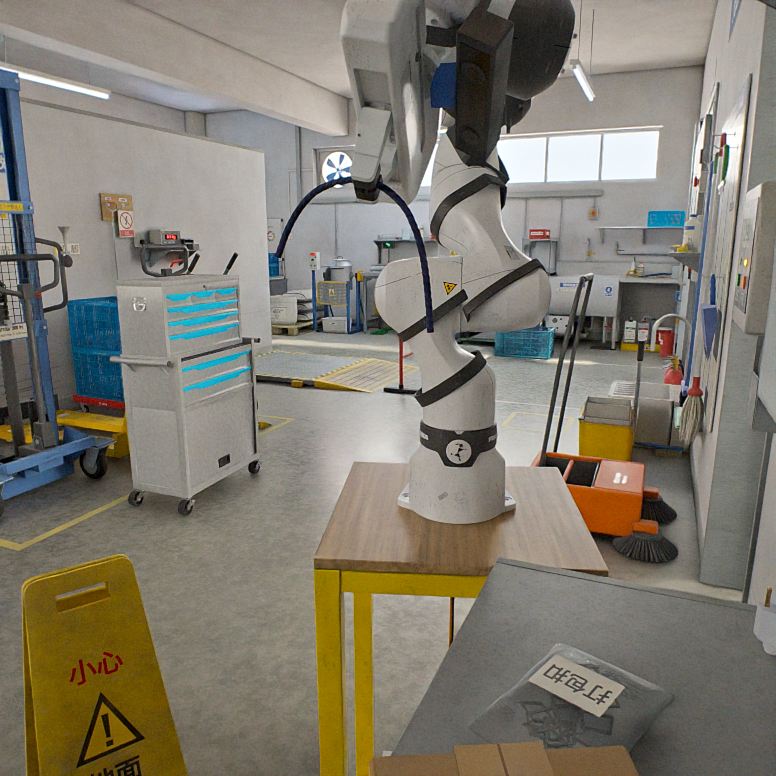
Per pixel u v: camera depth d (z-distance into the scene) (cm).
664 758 46.2
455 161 95.2
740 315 98.9
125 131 500.8
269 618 215.1
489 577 71.9
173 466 295.4
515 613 64.8
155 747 131.6
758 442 219.0
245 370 333.3
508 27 40.5
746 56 251.1
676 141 741.6
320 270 967.7
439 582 82.9
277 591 231.9
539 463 270.8
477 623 63.1
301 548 264.8
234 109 962.8
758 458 220.1
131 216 510.8
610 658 57.6
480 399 91.6
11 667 188.8
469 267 88.4
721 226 286.0
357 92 42.4
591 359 693.0
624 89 751.9
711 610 65.0
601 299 744.9
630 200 774.9
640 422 391.1
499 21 40.6
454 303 87.8
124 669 129.5
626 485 269.0
